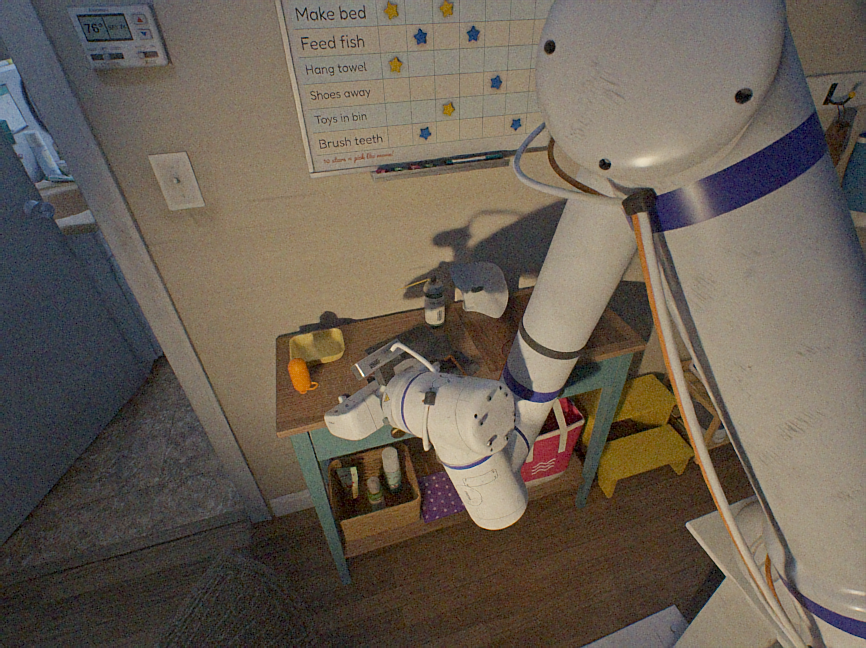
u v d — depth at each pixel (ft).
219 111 2.840
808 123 0.887
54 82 2.492
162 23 2.523
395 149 3.269
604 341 3.702
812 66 3.981
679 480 5.516
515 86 3.271
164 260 3.255
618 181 1.062
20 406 5.138
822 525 1.206
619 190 1.084
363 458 4.775
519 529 5.057
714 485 1.167
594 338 3.736
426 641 4.206
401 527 4.516
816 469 1.126
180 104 2.759
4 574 4.755
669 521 5.099
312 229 3.455
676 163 0.886
